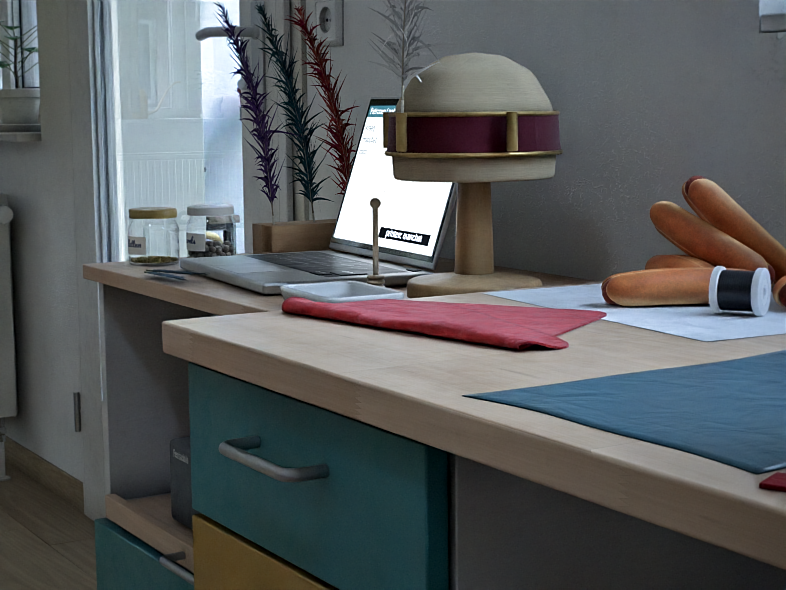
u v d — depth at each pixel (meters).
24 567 3.014
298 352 1.095
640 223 1.703
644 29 1.672
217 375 1.215
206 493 1.252
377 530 1.010
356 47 2.217
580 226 1.796
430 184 1.790
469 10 1.960
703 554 1.087
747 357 1.051
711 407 0.883
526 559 1.000
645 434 0.811
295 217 2.403
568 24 1.786
